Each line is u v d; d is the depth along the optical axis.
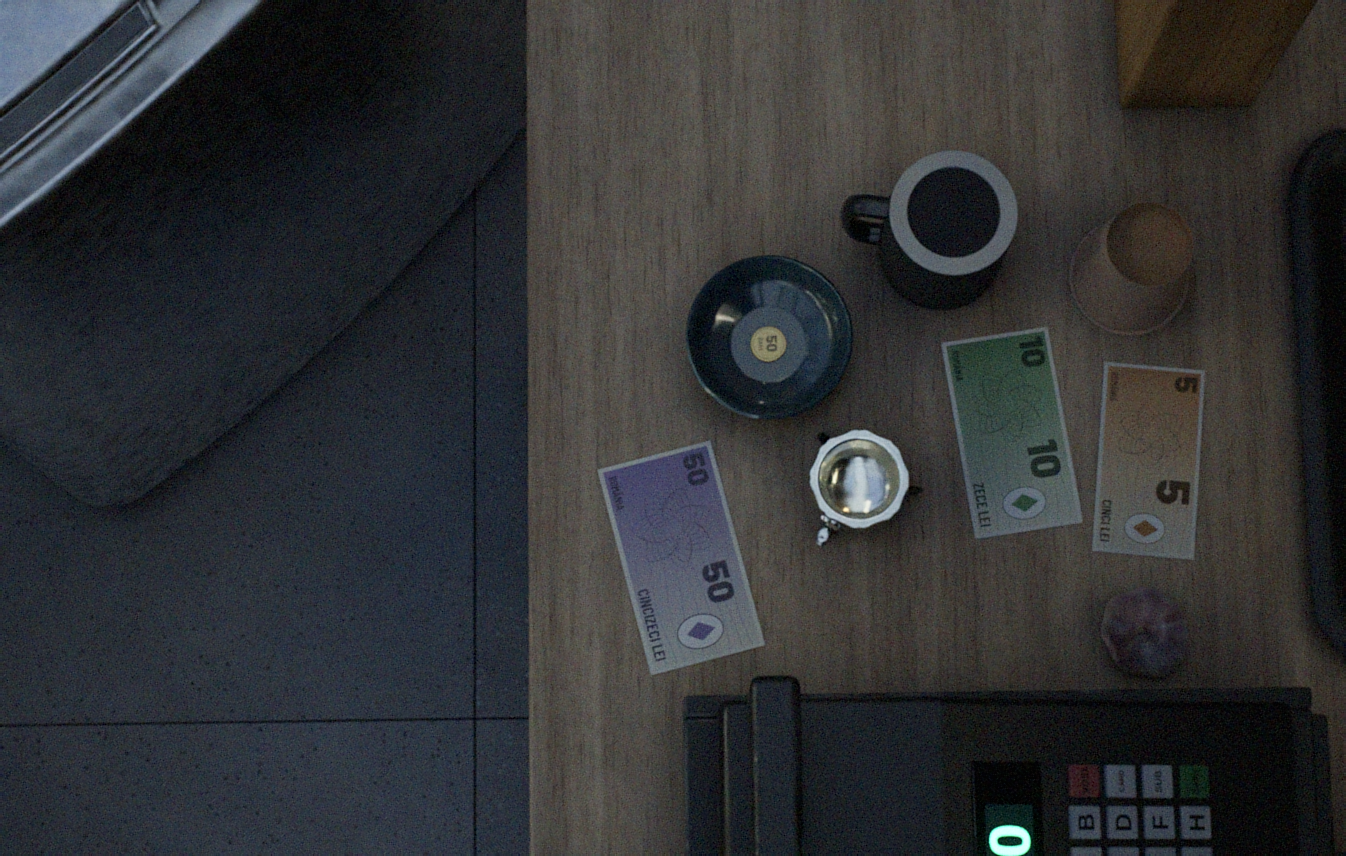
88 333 2.285
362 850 2.775
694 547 1.900
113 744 2.793
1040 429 1.916
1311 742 1.779
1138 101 1.940
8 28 1.912
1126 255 1.856
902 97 1.959
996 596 1.896
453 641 2.813
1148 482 1.910
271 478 2.842
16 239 2.014
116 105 1.998
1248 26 1.790
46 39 1.911
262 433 2.850
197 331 2.481
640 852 1.864
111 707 2.799
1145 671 1.858
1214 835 1.721
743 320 1.923
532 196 1.945
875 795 1.672
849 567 1.899
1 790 2.784
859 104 1.958
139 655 2.809
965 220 1.843
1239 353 1.927
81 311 2.231
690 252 1.938
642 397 1.920
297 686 2.804
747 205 1.945
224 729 2.796
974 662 1.888
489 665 2.808
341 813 2.781
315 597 2.820
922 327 1.929
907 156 1.951
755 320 1.923
